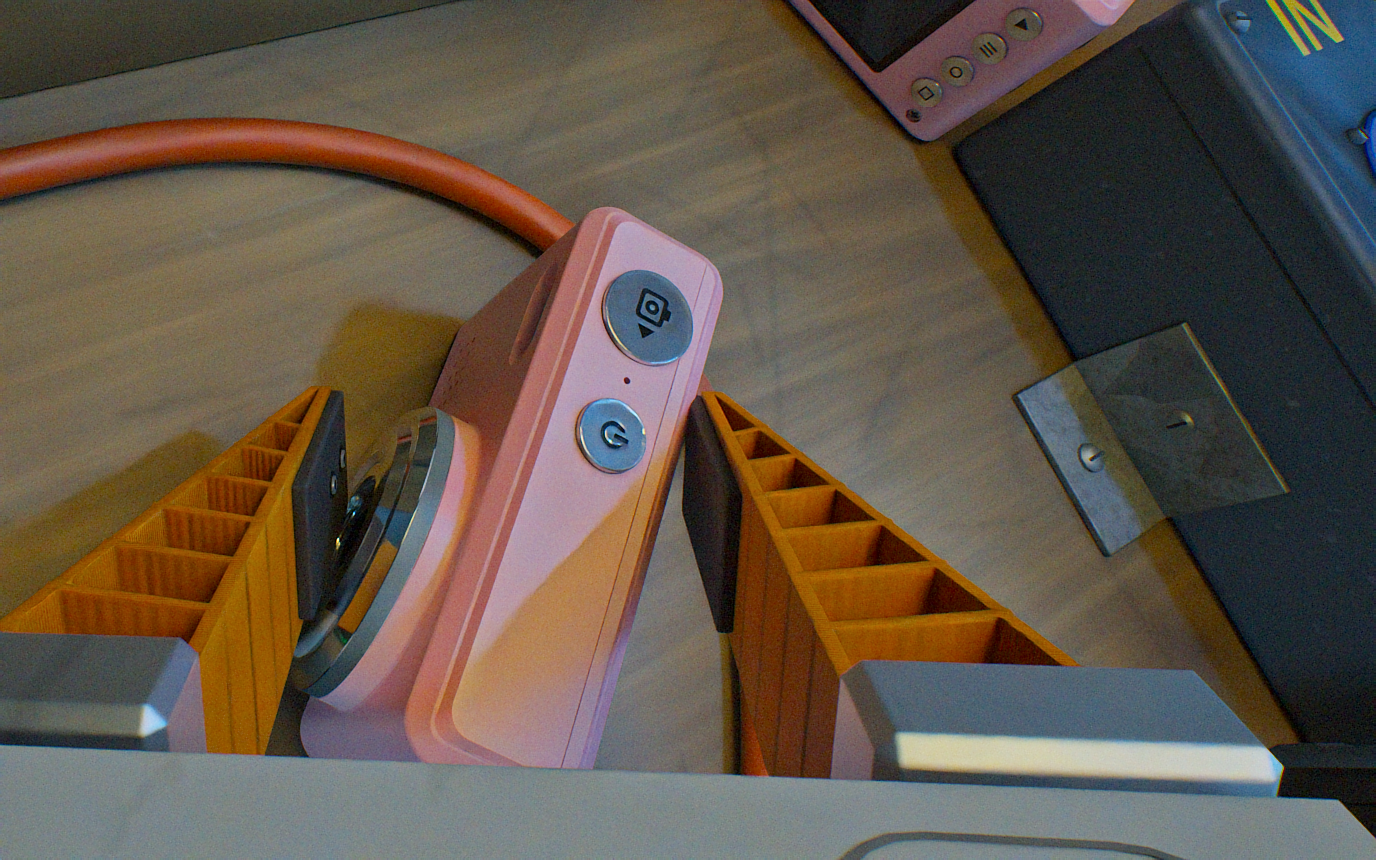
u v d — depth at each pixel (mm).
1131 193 249
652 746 201
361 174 224
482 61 245
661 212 246
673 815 72
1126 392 261
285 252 212
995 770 81
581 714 138
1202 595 260
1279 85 227
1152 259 249
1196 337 246
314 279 212
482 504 148
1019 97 303
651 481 154
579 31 257
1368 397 221
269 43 228
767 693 123
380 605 146
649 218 245
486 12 250
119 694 89
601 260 165
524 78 247
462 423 166
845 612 114
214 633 105
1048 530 251
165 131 203
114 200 204
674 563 216
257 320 205
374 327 212
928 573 114
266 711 128
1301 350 229
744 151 261
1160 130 240
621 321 160
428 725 133
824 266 257
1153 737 82
